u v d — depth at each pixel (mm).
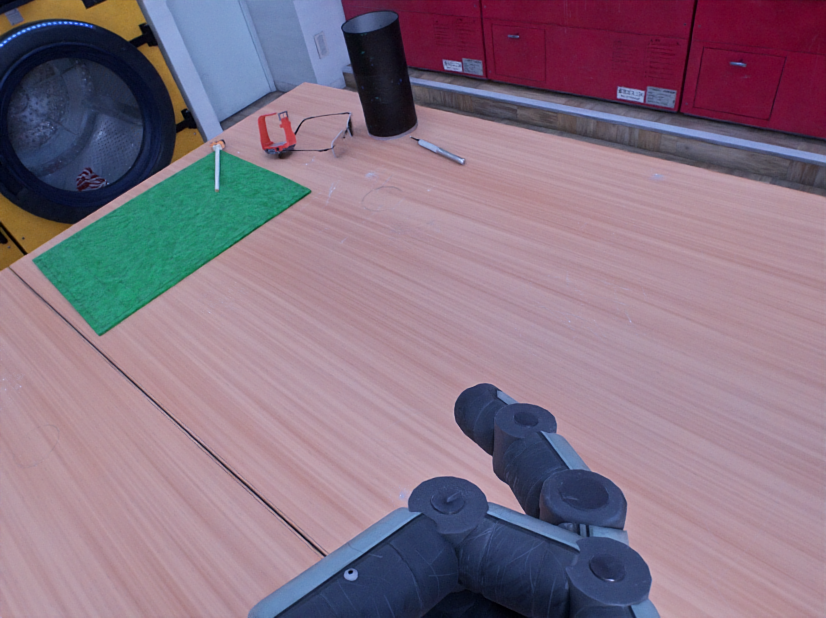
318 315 762
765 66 1876
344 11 2983
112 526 591
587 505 132
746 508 490
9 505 633
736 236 725
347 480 581
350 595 100
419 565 108
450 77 2801
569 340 656
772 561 457
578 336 658
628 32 2101
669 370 603
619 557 107
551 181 881
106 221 1036
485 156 965
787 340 602
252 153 1128
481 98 2625
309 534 547
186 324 798
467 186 912
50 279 935
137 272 903
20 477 659
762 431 537
